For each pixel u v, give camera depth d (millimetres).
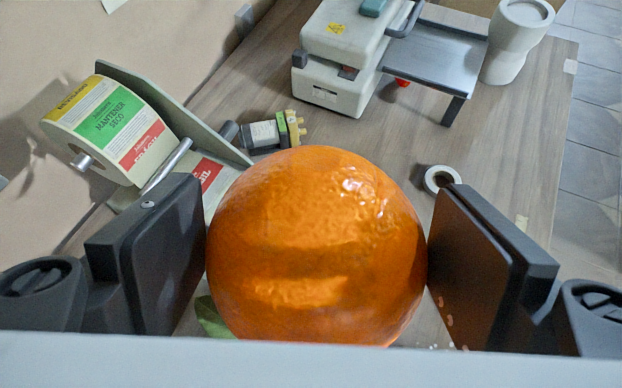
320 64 518
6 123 343
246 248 75
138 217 65
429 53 523
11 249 401
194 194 88
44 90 365
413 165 509
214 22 576
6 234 388
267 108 565
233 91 584
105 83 299
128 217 65
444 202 87
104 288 57
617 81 1697
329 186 77
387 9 501
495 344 64
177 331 398
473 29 661
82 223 483
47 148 393
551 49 632
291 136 489
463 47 529
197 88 603
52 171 410
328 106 545
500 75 567
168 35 494
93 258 57
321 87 516
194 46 553
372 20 489
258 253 73
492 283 62
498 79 574
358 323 73
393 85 589
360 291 72
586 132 1543
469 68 507
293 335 74
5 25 311
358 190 78
